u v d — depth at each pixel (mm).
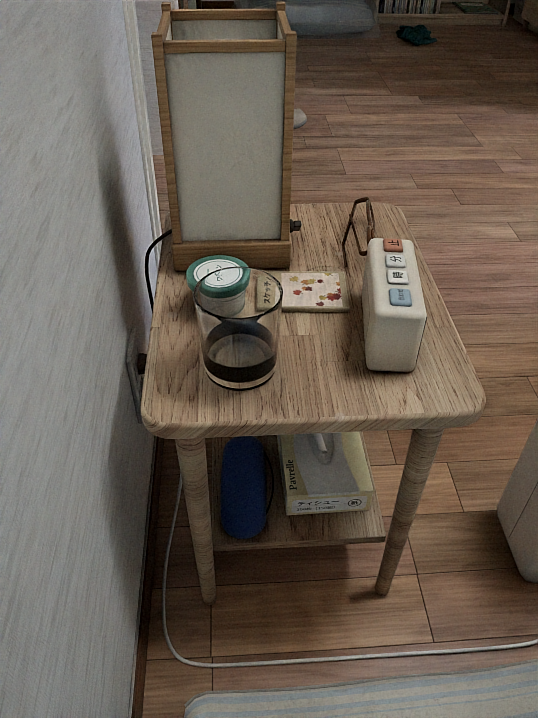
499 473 1063
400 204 1788
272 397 591
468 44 3091
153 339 653
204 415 572
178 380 607
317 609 878
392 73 2705
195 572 918
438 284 1487
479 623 863
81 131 595
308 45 3019
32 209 442
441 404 586
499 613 874
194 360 629
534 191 1866
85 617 547
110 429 688
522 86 2611
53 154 498
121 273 788
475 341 1328
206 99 614
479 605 883
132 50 890
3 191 385
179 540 959
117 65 799
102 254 677
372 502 857
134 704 724
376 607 880
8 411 383
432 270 1532
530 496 857
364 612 875
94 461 607
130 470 804
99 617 599
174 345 646
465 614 873
